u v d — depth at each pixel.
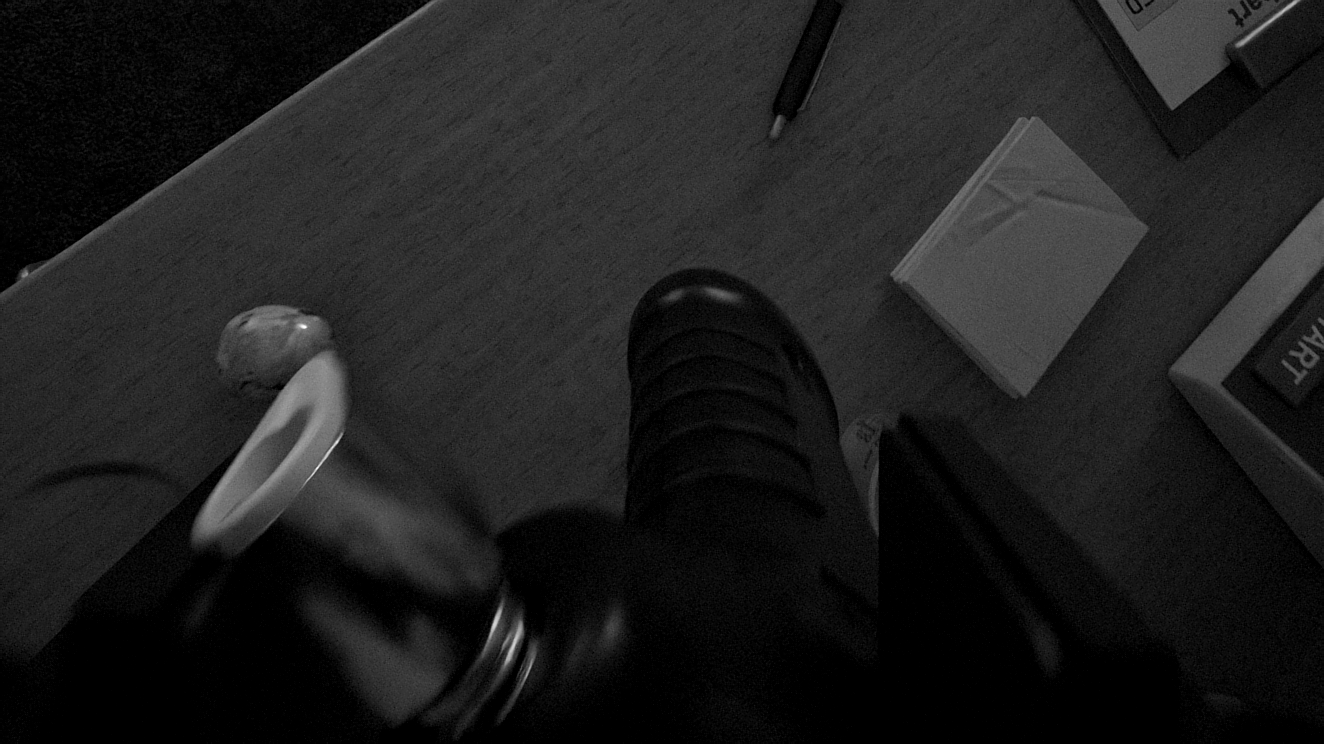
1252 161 0.386
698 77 0.353
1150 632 0.055
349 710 0.088
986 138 0.368
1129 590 0.349
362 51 0.336
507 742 0.063
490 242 0.332
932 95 0.368
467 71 0.340
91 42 1.123
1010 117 0.371
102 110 1.114
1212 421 0.353
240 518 0.061
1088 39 0.382
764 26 0.361
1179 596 0.352
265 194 0.322
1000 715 0.060
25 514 0.296
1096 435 0.357
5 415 0.299
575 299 0.334
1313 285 0.352
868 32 0.367
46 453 0.300
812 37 0.354
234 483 0.068
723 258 0.344
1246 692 0.351
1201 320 0.371
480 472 0.319
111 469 0.301
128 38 1.131
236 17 1.155
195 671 0.056
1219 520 0.359
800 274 0.348
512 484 0.321
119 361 0.307
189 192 0.318
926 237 0.355
